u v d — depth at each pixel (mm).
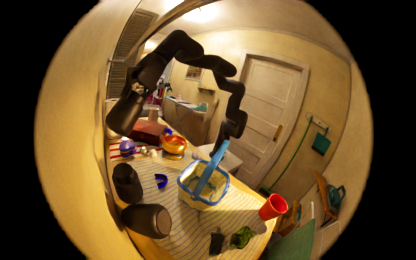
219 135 793
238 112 654
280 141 1174
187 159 593
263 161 1453
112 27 111
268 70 1198
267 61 1157
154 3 570
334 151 602
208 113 1962
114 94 740
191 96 2206
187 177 385
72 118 63
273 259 145
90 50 62
